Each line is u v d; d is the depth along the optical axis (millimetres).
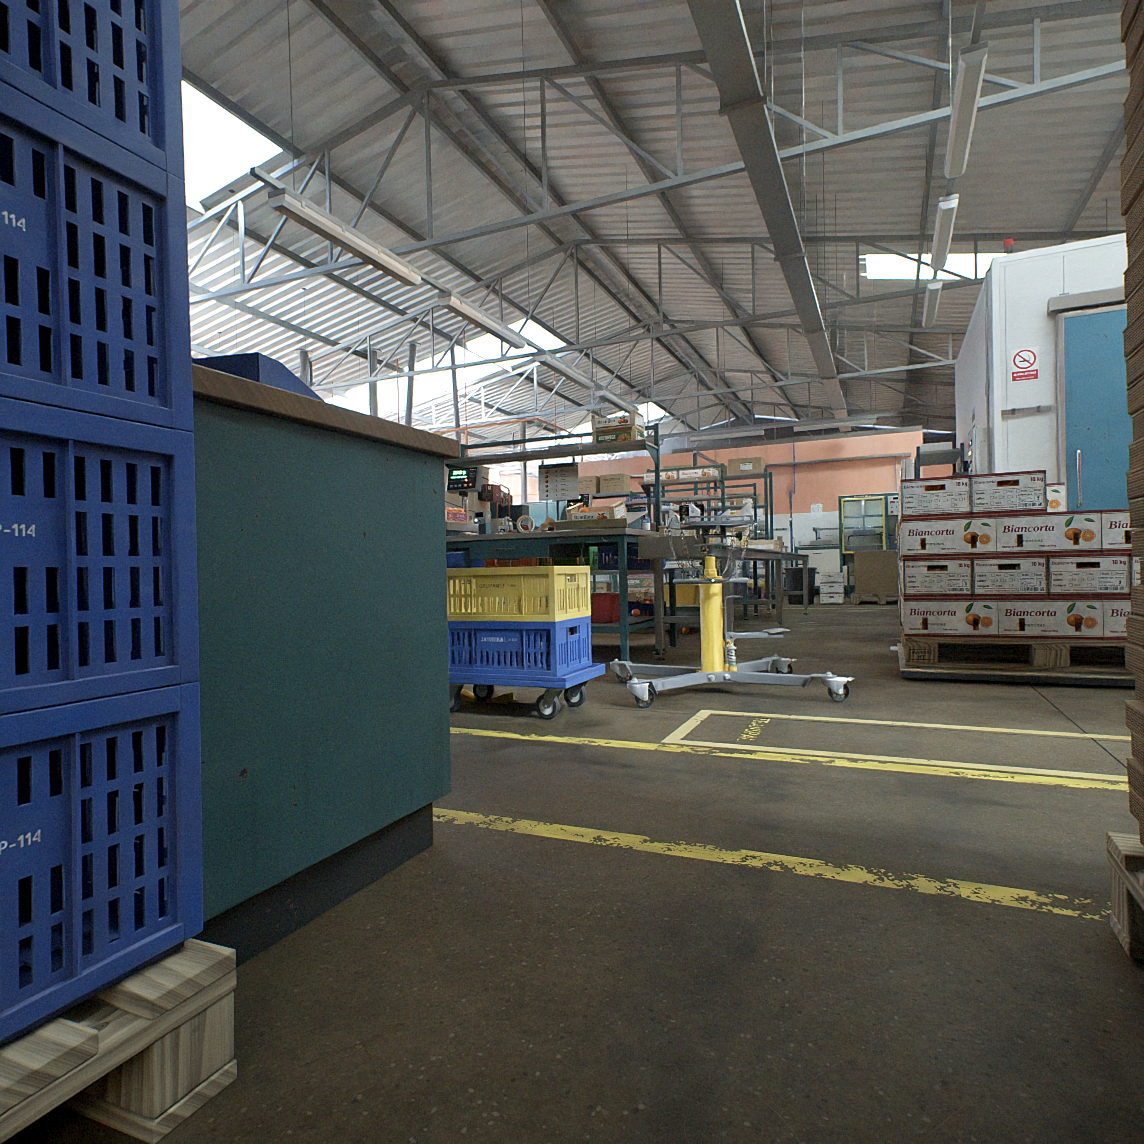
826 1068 809
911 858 1372
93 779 730
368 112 8819
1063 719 2542
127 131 772
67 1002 698
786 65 7283
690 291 14516
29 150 691
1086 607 3253
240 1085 805
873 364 17759
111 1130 748
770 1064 817
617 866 1360
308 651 1152
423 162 9921
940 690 3158
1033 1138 711
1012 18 6027
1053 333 5402
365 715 1273
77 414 715
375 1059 840
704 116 8369
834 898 1214
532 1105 762
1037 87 5956
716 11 3303
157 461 799
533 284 13885
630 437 4517
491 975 1005
